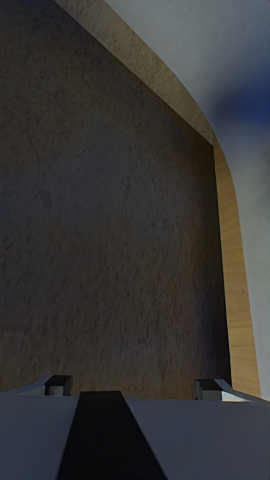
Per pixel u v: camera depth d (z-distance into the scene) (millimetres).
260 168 289
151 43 284
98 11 302
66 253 200
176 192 332
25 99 223
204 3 248
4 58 223
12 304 163
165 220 297
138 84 361
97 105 286
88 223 224
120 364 199
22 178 197
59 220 206
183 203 335
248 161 302
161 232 285
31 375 157
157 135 349
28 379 155
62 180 221
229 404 67
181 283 279
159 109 377
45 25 273
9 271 169
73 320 186
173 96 387
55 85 253
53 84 252
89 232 221
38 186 203
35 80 238
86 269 207
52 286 184
